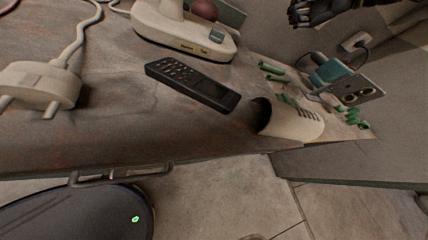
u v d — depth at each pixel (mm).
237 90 230
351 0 247
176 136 131
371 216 1363
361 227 1213
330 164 789
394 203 1705
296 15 305
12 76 75
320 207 1146
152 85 156
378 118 631
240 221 813
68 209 412
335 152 772
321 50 640
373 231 1248
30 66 83
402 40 587
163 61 164
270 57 643
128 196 488
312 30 529
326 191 1296
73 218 406
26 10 143
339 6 261
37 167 80
